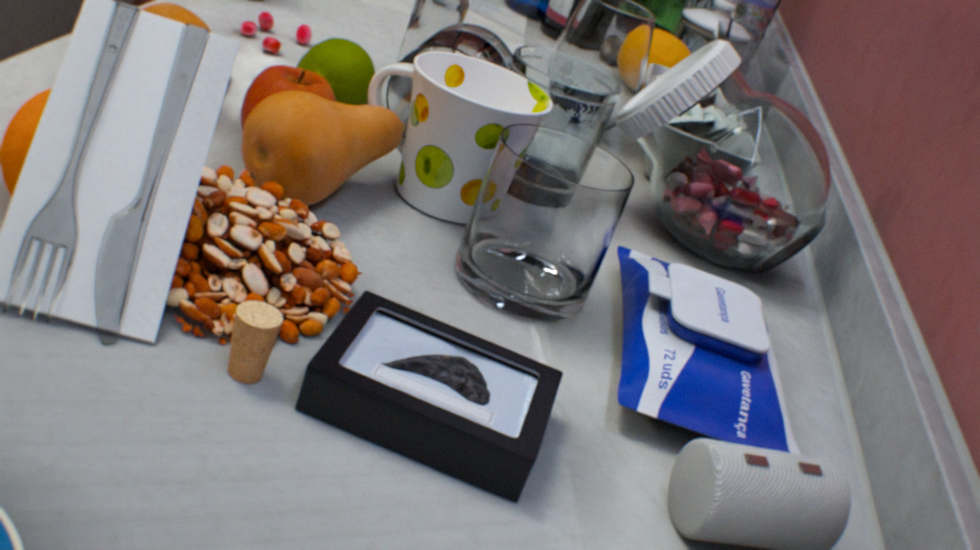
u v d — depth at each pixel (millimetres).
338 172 621
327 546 404
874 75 944
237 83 788
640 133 762
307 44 922
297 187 612
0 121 612
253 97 668
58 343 453
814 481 478
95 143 493
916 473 520
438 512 443
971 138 658
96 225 481
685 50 1107
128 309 475
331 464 447
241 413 456
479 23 1183
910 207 727
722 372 569
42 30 2006
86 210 481
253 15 945
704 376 562
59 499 376
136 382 449
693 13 1185
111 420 423
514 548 439
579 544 455
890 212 766
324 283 551
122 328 471
